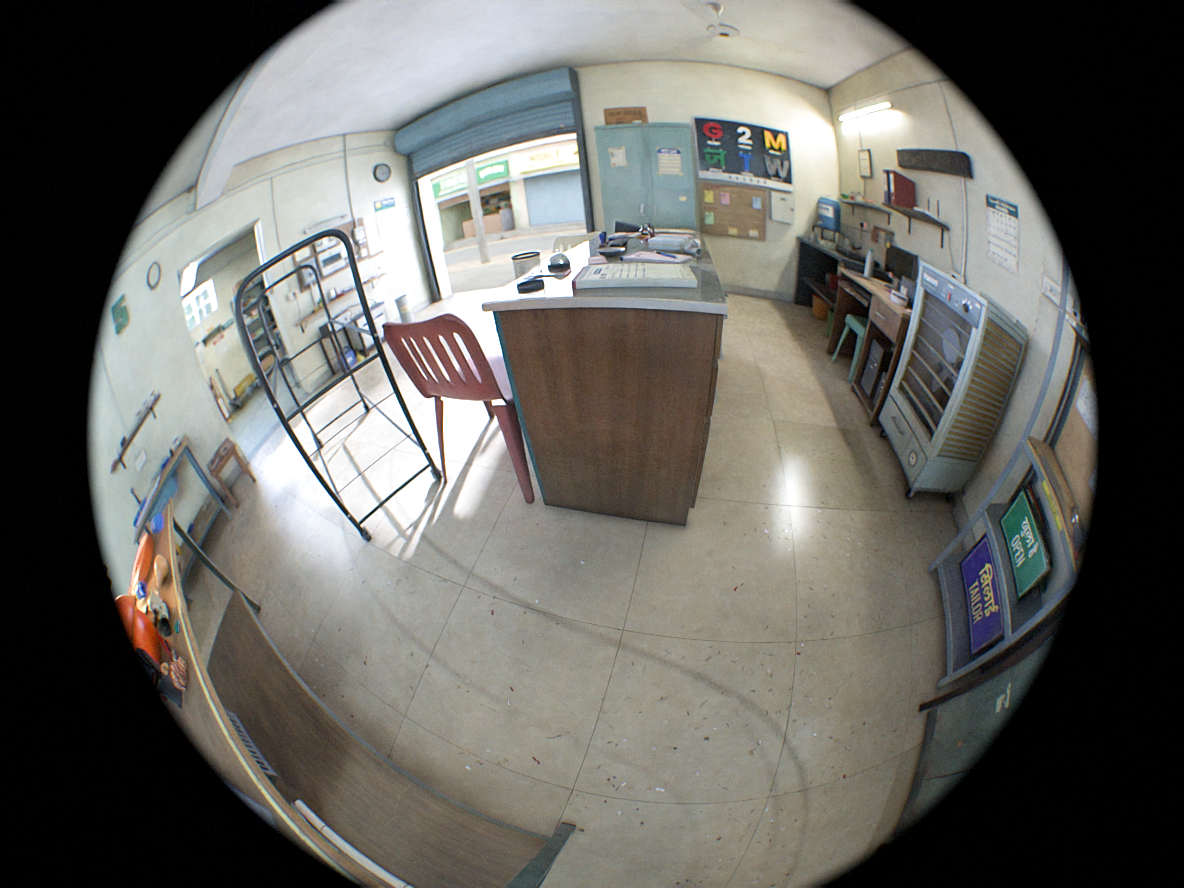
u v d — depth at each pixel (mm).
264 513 1369
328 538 1254
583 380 921
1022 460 346
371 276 3027
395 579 1107
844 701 547
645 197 2534
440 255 4073
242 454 1750
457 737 637
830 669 667
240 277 2636
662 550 1161
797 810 259
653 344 795
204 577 816
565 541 1231
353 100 1008
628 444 1032
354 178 2209
